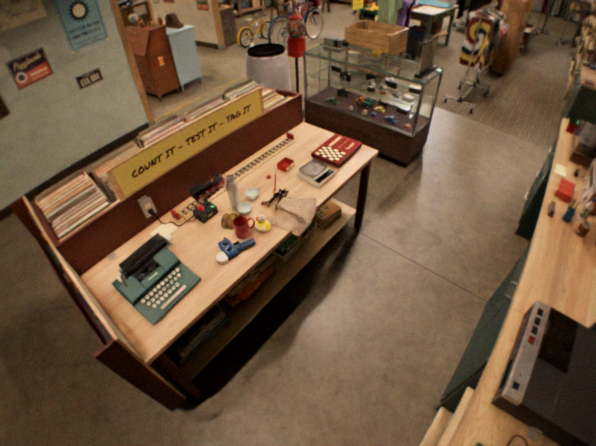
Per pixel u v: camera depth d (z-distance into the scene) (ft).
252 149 7.301
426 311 7.237
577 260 4.468
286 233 5.660
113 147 12.642
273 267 7.578
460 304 7.299
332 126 11.879
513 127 12.875
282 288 7.236
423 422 5.593
